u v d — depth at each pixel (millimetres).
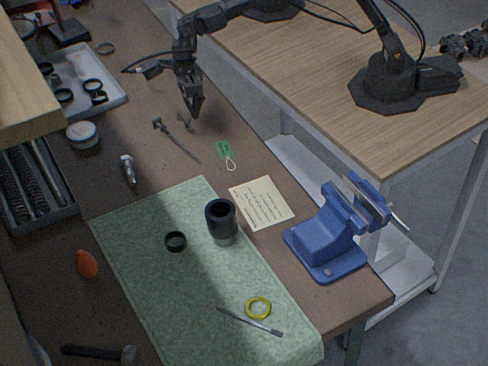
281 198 1310
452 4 3422
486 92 1498
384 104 1458
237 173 1358
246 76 1613
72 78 1564
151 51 1640
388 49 1350
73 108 1492
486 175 2605
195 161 1381
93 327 1118
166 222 1266
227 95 2940
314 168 2282
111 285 1174
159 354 1079
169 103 1506
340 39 1638
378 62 1439
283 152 2335
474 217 2461
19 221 1251
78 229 1260
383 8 3400
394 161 1352
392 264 2128
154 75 1294
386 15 3357
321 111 1457
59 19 1609
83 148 1405
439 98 1485
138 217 1274
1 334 789
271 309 1134
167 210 1286
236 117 1473
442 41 3059
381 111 1443
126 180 1346
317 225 1167
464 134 1434
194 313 1130
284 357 1078
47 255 1220
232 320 1120
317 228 1163
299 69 1558
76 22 1665
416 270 2117
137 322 1124
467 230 2419
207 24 1220
